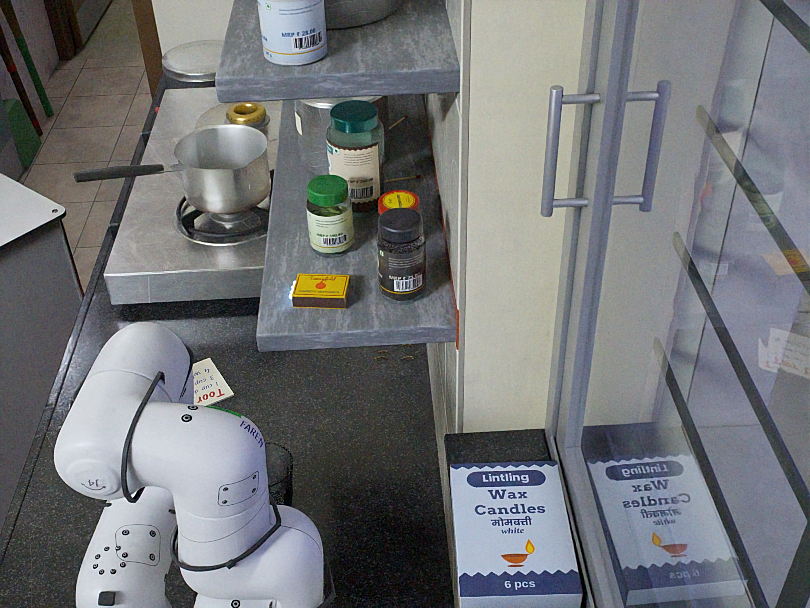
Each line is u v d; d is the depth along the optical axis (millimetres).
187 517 762
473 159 773
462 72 726
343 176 1003
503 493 877
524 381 933
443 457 1208
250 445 743
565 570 809
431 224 1026
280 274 960
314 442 1362
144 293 1583
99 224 3357
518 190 794
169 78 2231
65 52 4461
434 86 737
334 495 1283
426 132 1191
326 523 1246
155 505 921
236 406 1424
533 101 744
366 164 993
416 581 1172
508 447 952
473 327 885
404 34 782
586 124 727
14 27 3764
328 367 1488
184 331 1566
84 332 1570
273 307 918
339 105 996
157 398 773
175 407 748
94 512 1270
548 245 831
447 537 1211
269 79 726
